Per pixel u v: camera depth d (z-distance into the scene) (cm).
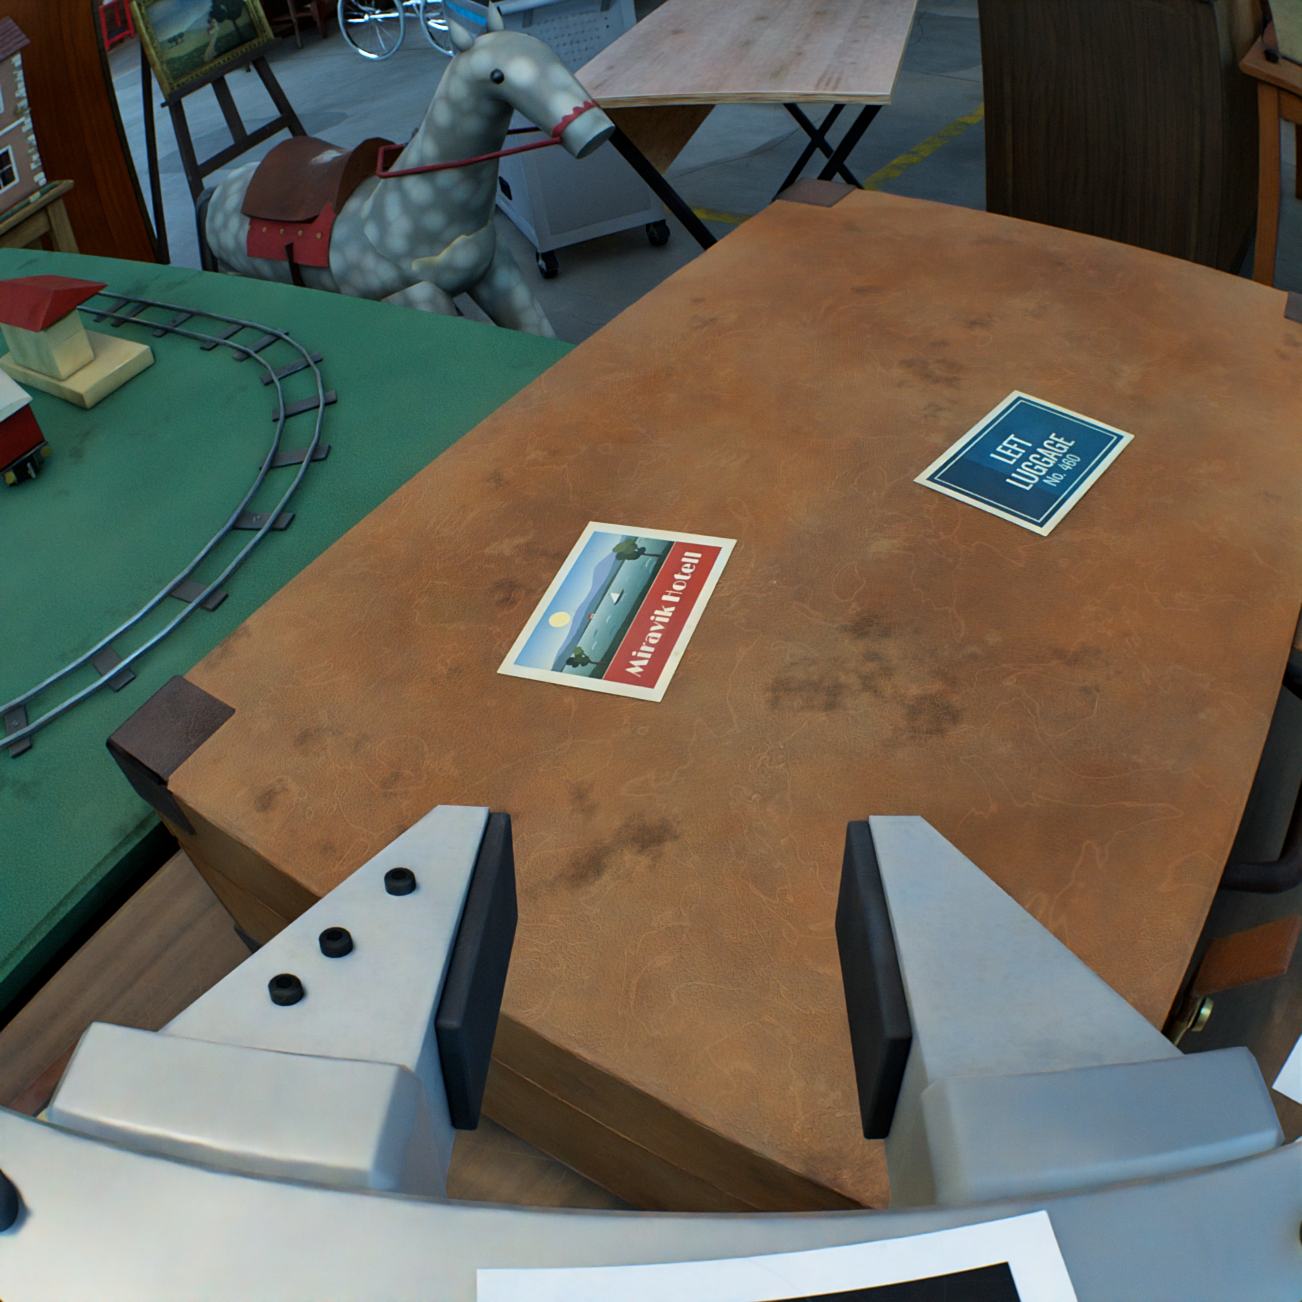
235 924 47.9
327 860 34.1
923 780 33.5
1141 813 31.3
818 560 41.2
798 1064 27.5
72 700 67.4
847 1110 26.3
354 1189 5.1
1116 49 187.4
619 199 263.5
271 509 81.0
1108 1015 7.6
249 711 39.4
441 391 89.8
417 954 8.3
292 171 150.0
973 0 490.6
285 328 104.0
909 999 7.9
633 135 164.4
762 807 33.6
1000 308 53.5
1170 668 35.2
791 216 64.1
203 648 70.5
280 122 293.2
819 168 308.1
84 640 73.1
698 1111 27.0
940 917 8.8
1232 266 230.6
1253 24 220.0
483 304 157.0
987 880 9.2
